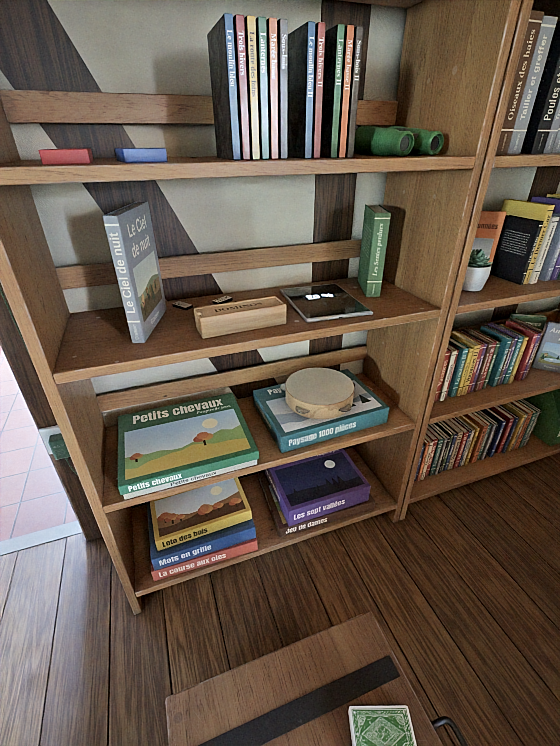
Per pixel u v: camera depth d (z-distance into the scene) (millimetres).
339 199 1012
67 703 904
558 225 1021
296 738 552
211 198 903
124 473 865
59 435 1014
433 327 948
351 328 843
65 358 712
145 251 775
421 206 910
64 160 568
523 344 1188
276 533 1180
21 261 617
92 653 992
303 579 1156
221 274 1001
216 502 1118
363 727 550
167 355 722
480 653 987
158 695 916
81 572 1180
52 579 1161
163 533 1030
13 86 694
